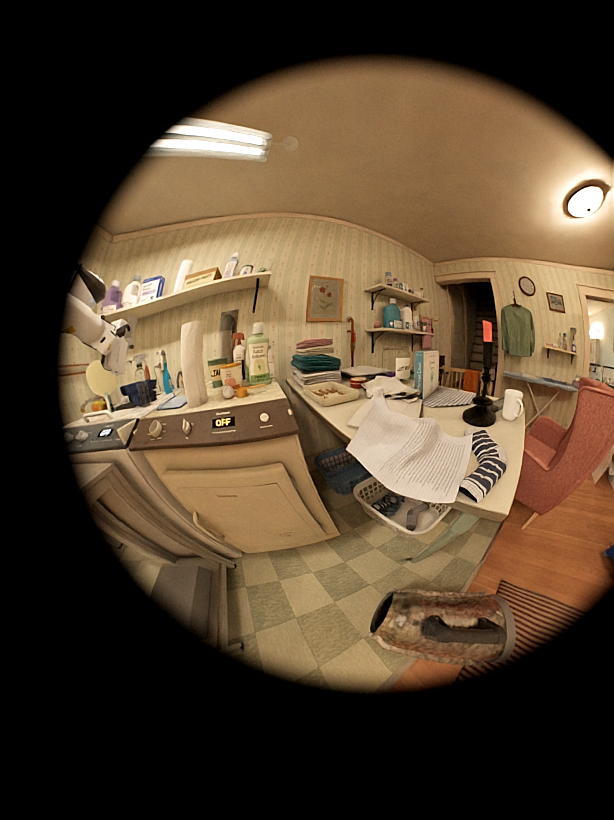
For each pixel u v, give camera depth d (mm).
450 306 2457
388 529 646
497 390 1643
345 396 639
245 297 725
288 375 1069
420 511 714
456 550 317
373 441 347
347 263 1207
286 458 384
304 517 369
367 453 337
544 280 686
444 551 345
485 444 276
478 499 144
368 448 344
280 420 362
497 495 136
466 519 171
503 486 149
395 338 1704
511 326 1224
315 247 972
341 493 964
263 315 866
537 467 324
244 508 203
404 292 1399
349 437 398
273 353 971
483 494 149
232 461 251
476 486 165
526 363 1267
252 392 455
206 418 215
